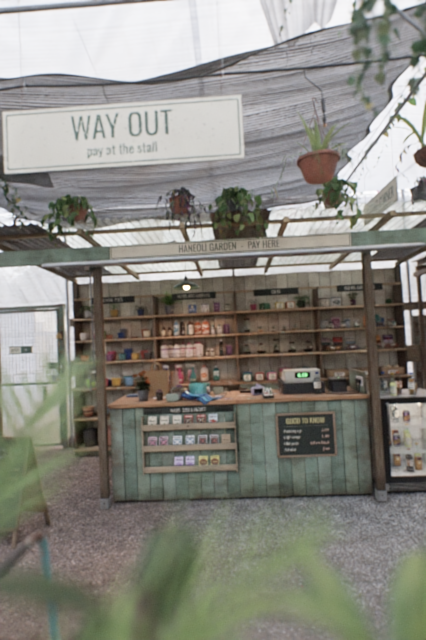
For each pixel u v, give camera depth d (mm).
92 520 3513
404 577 483
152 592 451
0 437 716
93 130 2230
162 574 469
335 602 414
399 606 442
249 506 3639
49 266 2588
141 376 4018
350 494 3805
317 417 3762
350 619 347
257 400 3776
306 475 3762
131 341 5898
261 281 5839
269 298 5829
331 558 2757
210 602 387
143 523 3415
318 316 5513
